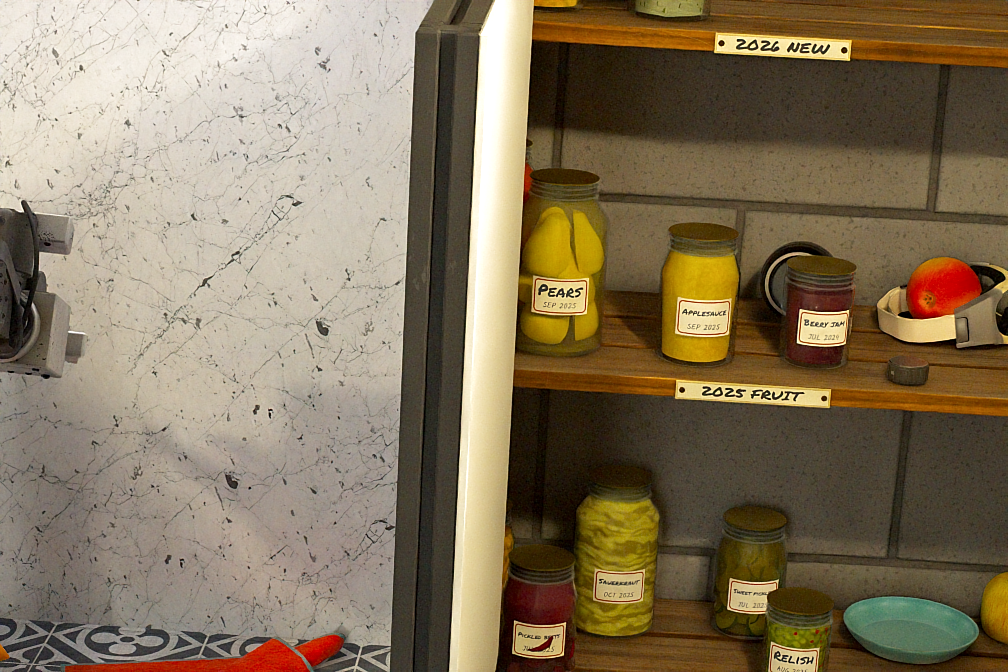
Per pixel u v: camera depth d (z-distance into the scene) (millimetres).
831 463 2679
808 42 2218
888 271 2613
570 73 2561
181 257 2211
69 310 2017
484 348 1663
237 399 2248
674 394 2324
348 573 2293
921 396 2316
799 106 2563
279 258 2206
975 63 2219
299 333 2226
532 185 2487
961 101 2555
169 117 2173
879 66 2548
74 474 2280
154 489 2280
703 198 2598
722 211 2599
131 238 2209
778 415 2665
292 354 2232
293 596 2303
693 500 2698
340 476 2265
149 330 2234
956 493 2684
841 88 2556
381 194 2182
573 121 2576
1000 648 2632
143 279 2220
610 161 2588
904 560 2715
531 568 2444
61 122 2181
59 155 2190
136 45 2156
